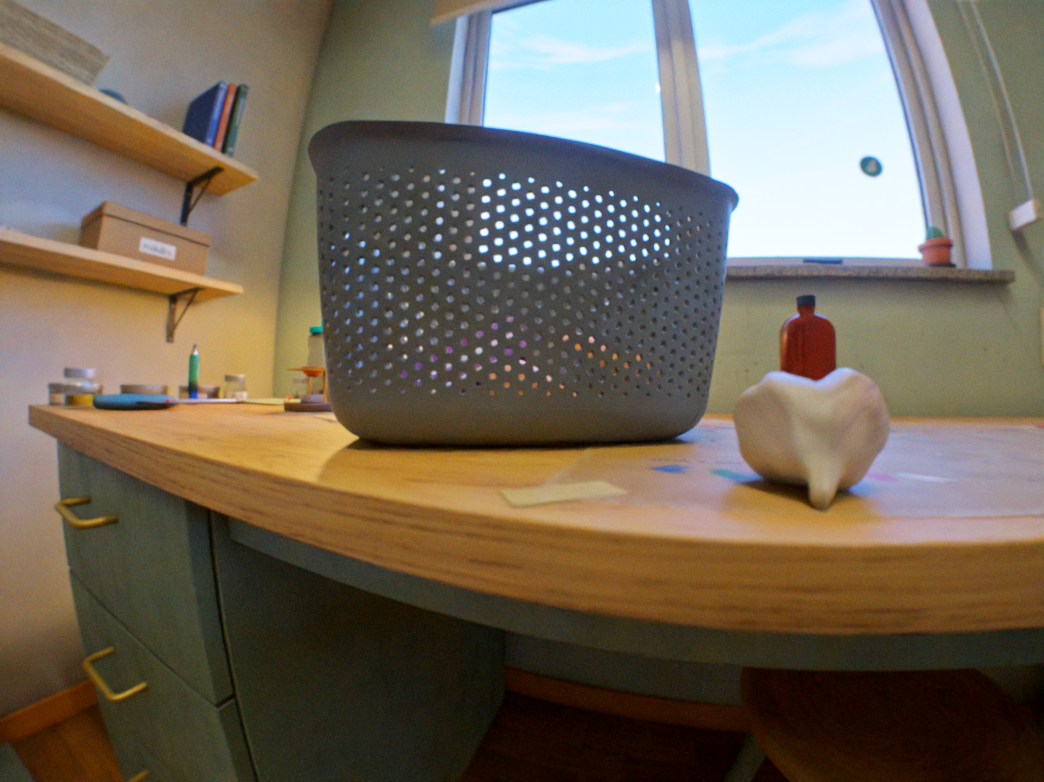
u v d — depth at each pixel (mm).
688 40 826
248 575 255
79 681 509
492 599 175
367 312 221
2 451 448
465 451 248
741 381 707
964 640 110
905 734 228
